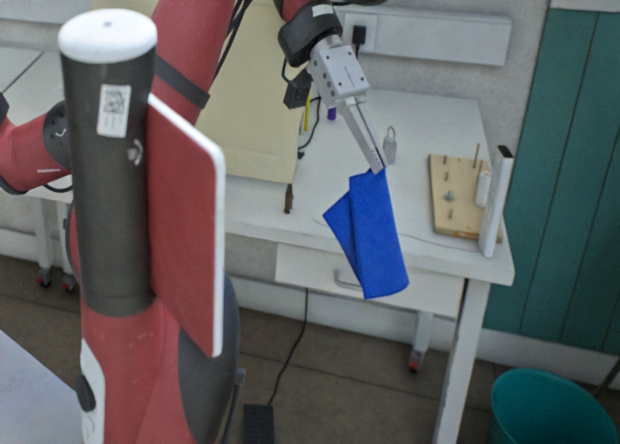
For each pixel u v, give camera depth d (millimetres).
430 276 1283
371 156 1085
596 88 1677
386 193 1088
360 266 1131
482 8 1701
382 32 1768
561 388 1613
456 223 1302
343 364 2090
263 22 1341
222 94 1433
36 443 1007
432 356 2101
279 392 2014
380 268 1126
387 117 1684
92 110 528
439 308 1303
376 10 1755
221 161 482
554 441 1657
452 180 1421
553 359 1998
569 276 1888
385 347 2139
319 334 2196
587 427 1573
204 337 548
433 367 2066
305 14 1143
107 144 538
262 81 1391
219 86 1428
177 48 779
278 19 1328
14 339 2236
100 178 552
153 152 549
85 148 547
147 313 618
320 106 1747
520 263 1921
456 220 1309
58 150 962
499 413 1661
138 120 539
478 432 1874
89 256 593
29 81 1948
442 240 1286
